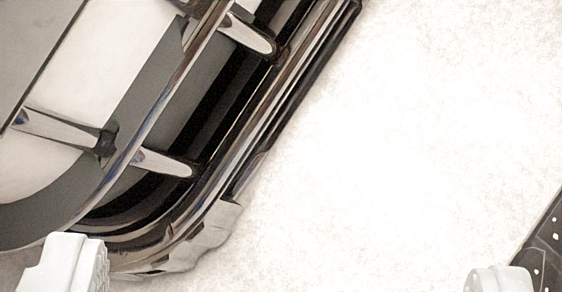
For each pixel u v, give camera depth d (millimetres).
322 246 1412
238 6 1218
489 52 1385
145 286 1472
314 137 1434
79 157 1146
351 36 1437
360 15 1438
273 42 1292
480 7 1396
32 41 918
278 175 1441
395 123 1407
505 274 258
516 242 1346
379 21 1430
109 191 1241
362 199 1406
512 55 1377
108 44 1075
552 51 1364
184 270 1429
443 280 1365
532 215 1345
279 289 1421
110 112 1141
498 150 1367
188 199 1339
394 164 1400
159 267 1371
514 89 1371
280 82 1329
